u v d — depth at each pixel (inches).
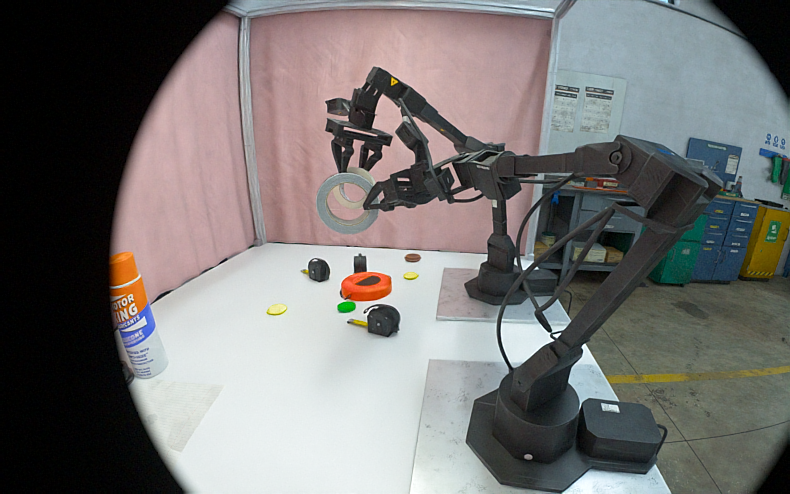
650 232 10.92
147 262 30.47
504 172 16.58
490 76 44.78
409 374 24.72
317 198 21.62
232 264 42.89
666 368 72.12
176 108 31.68
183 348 24.56
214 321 29.05
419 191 21.79
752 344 82.99
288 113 45.88
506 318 33.14
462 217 52.81
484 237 54.17
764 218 122.09
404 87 24.20
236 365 23.62
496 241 36.72
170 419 17.49
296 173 49.44
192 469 14.68
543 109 46.11
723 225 116.26
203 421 18.08
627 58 109.67
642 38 106.83
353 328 30.26
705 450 49.60
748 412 57.69
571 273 12.26
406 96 23.34
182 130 33.38
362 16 41.27
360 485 15.88
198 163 37.06
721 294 117.55
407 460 17.65
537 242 117.99
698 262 121.78
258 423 18.78
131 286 18.46
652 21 104.31
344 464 16.96
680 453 49.35
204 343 25.65
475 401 21.44
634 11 103.06
